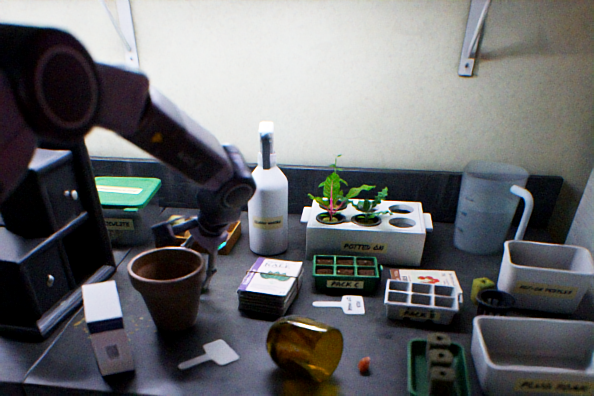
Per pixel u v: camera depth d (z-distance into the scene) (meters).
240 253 1.002
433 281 0.906
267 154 0.861
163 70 1.021
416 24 0.916
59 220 0.802
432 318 0.805
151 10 0.960
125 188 1.027
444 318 0.801
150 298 0.743
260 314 0.834
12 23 0.399
